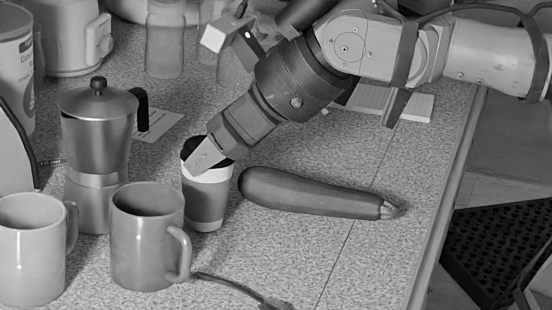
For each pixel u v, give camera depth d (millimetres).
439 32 1155
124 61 1806
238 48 1257
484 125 3898
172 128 1605
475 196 3430
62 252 1191
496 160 3663
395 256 1350
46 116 1605
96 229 1330
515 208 3344
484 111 4005
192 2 1927
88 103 1279
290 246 1349
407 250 1364
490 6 1158
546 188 3517
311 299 1253
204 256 1312
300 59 1201
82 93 1298
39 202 1218
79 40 1700
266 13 1947
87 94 1296
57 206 1206
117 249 1220
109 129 1275
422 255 1355
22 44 1466
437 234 1423
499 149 3738
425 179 1534
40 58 1701
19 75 1479
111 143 1287
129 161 1505
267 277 1285
